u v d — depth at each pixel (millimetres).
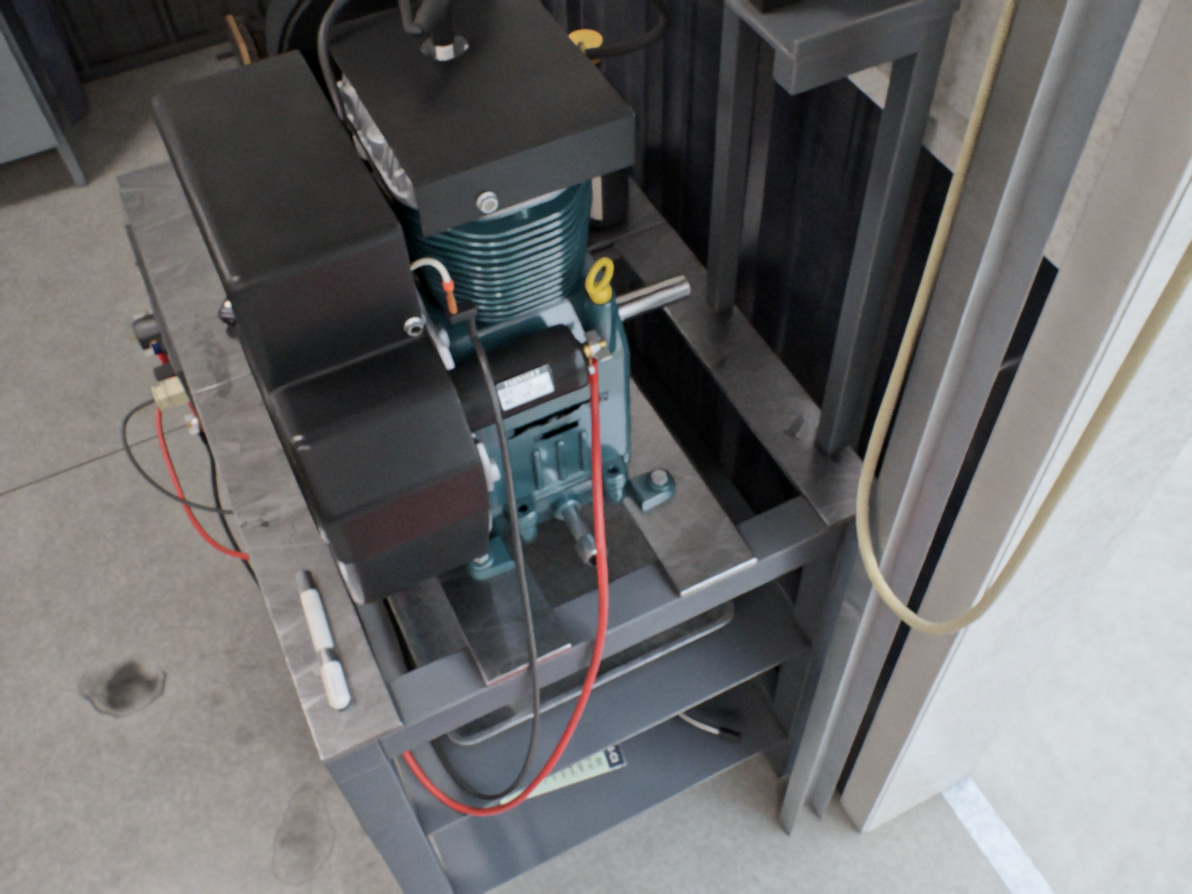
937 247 751
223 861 1615
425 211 765
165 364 1392
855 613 1084
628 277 1374
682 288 1067
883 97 896
